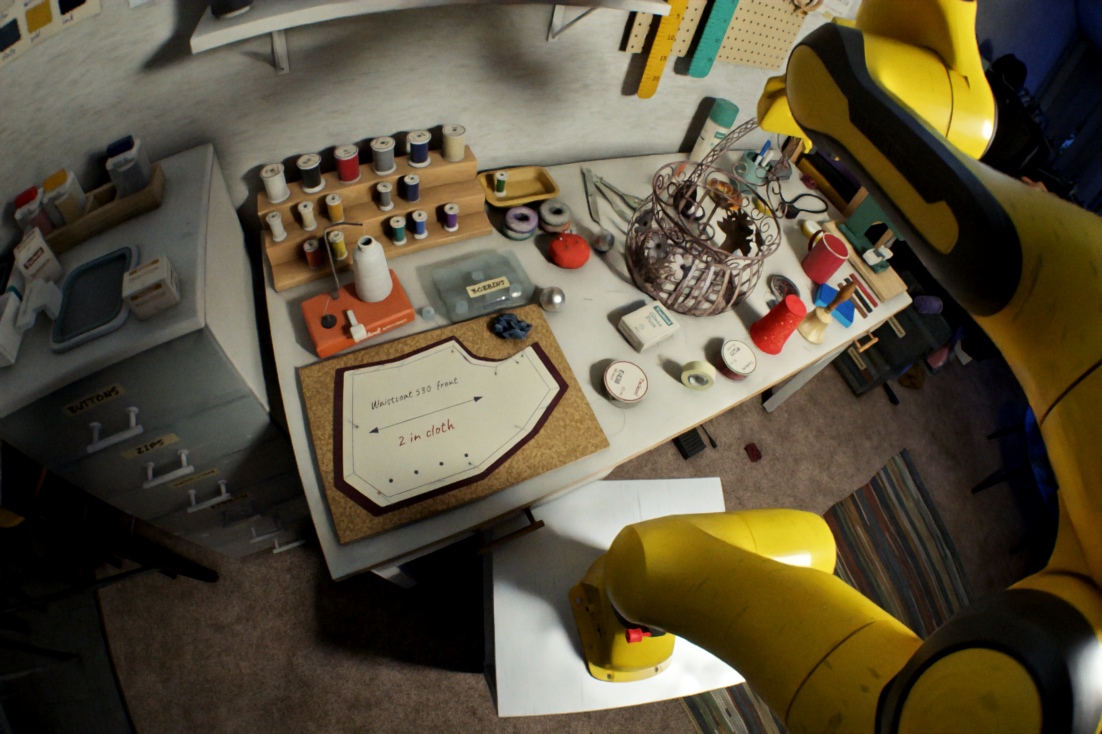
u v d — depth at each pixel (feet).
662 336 2.563
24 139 0.971
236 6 1.116
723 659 1.032
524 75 2.566
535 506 2.353
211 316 1.458
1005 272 0.478
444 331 2.320
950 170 0.539
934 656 0.390
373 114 2.302
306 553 3.672
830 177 4.284
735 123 3.844
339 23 1.734
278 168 2.058
